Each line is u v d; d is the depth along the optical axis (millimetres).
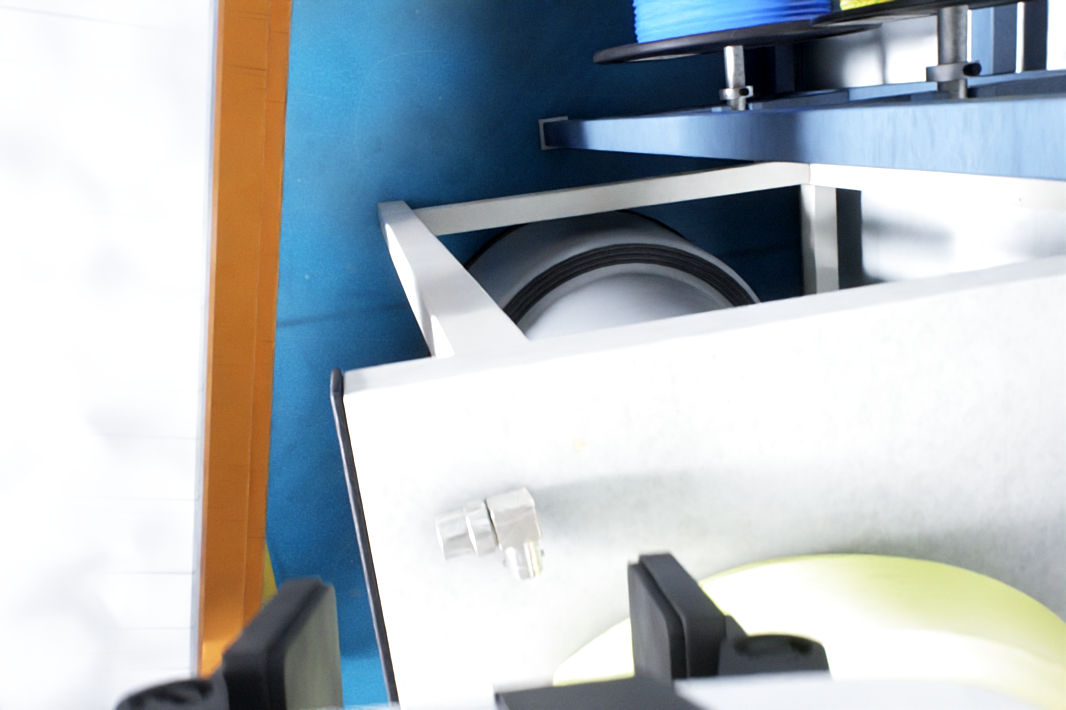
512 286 968
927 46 902
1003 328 275
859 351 268
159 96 358
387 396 243
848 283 1127
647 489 265
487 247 1121
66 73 350
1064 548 301
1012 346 278
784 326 261
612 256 973
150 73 356
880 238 1041
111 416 385
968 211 884
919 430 278
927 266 963
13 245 361
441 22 1068
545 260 969
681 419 262
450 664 266
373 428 244
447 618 262
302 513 1182
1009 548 296
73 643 406
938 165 382
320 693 135
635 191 998
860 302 271
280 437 1152
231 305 887
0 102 348
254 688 113
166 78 357
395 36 1062
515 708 73
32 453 382
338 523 1195
